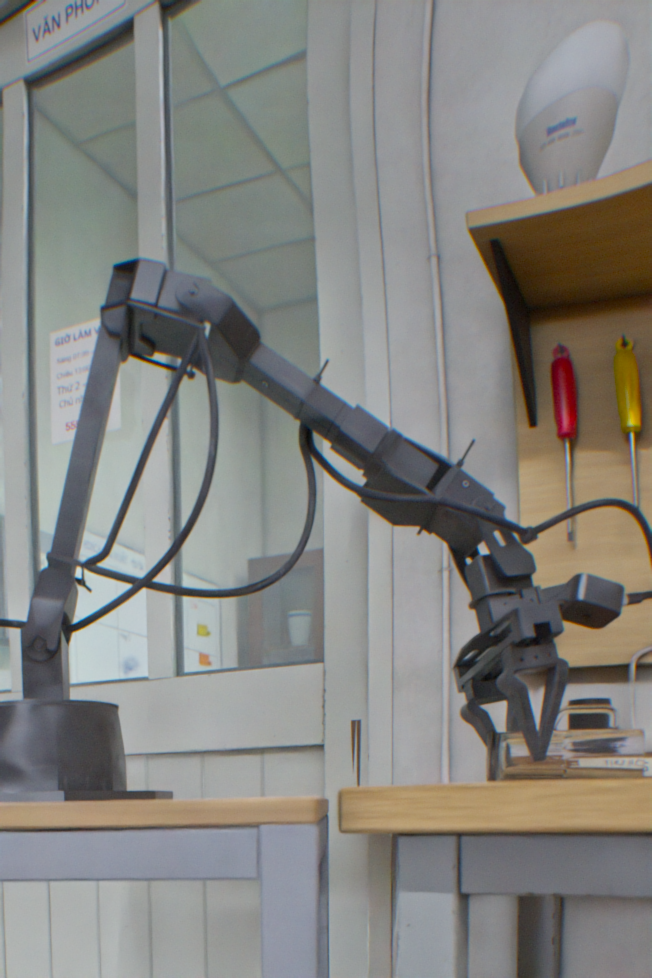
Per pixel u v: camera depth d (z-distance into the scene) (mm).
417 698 1165
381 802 607
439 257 1092
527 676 1103
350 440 803
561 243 887
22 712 773
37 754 772
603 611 814
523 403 1056
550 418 1044
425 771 1169
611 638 1040
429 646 1153
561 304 1017
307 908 572
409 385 1133
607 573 1035
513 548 803
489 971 1155
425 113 1069
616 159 989
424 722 1164
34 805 596
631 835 571
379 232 1124
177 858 585
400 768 1183
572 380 997
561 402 1001
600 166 904
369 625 1184
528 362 1018
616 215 835
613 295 985
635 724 1053
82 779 784
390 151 1105
